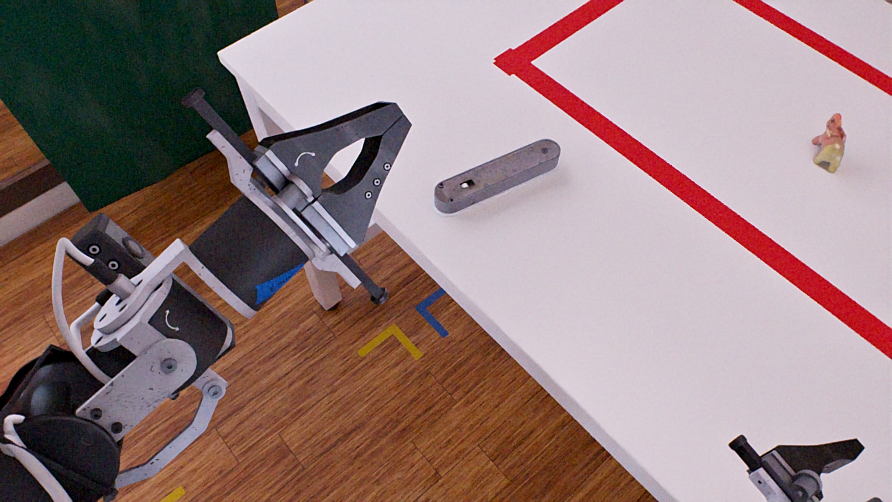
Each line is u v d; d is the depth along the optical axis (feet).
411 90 2.742
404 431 4.506
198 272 1.169
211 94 4.999
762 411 2.044
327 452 4.428
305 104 2.698
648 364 2.123
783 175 2.527
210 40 4.654
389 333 4.881
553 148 2.487
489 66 2.819
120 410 1.122
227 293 1.178
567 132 2.630
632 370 2.112
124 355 1.133
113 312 1.149
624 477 4.355
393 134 1.318
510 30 2.938
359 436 4.485
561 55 2.858
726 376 2.103
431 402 4.613
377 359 4.775
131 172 5.009
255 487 4.305
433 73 2.795
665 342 2.163
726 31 2.950
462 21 2.967
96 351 1.275
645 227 2.397
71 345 1.125
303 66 2.812
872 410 2.047
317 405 4.595
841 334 2.182
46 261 5.178
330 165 2.560
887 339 2.172
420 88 2.749
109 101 4.423
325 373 4.717
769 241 2.369
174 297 1.167
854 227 2.405
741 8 3.034
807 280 2.287
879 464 1.960
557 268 2.306
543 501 4.274
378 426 4.522
